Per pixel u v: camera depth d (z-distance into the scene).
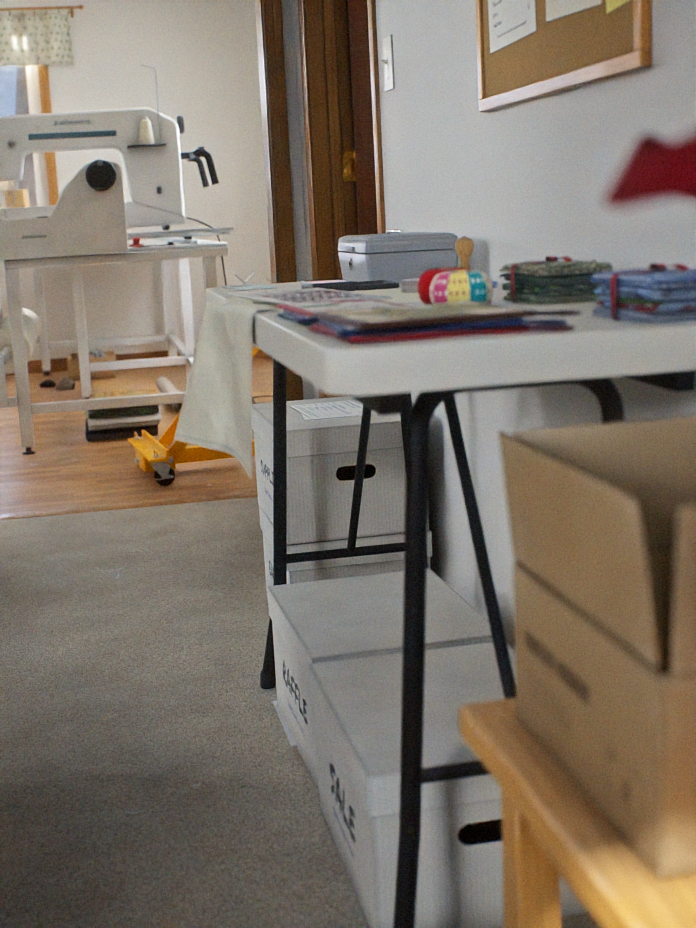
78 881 1.735
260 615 2.872
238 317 1.734
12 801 1.991
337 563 2.578
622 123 1.603
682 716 0.777
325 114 3.697
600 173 1.686
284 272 3.956
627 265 1.629
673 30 1.443
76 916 1.646
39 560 3.442
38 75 7.622
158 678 2.505
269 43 3.822
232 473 4.490
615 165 1.636
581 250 1.776
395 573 2.316
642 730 0.801
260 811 1.920
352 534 2.331
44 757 2.153
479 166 2.191
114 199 4.934
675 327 1.235
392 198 2.820
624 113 1.594
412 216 2.664
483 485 2.336
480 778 1.520
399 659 1.871
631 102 1.571
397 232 2.256
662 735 0.777
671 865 0.796
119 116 5.232
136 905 1.667
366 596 2.189
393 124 2.752
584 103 1.716
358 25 3.621
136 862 1.781
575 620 0.903
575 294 1.588
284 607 2.149
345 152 3.727
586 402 1.809
